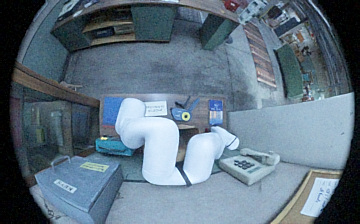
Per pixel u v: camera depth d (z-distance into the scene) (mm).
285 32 2725
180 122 804
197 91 1816
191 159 260
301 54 3163
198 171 247
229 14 1075
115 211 159
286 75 2440
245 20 1392
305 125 256
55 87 234
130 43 1616
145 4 854
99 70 1448
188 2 927
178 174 252
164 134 226
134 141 251
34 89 100
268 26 3214
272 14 2160
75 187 118
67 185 105
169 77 1726
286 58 2263
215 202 230
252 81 2191
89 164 262
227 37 1872
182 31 1883
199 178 244
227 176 379
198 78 1845
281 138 394
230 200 225
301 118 283
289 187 161
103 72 1466
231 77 2030
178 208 217
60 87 271
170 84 1719
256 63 2326
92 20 943
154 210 201
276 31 3284
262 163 340
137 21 1127
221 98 907
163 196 273
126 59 1581
